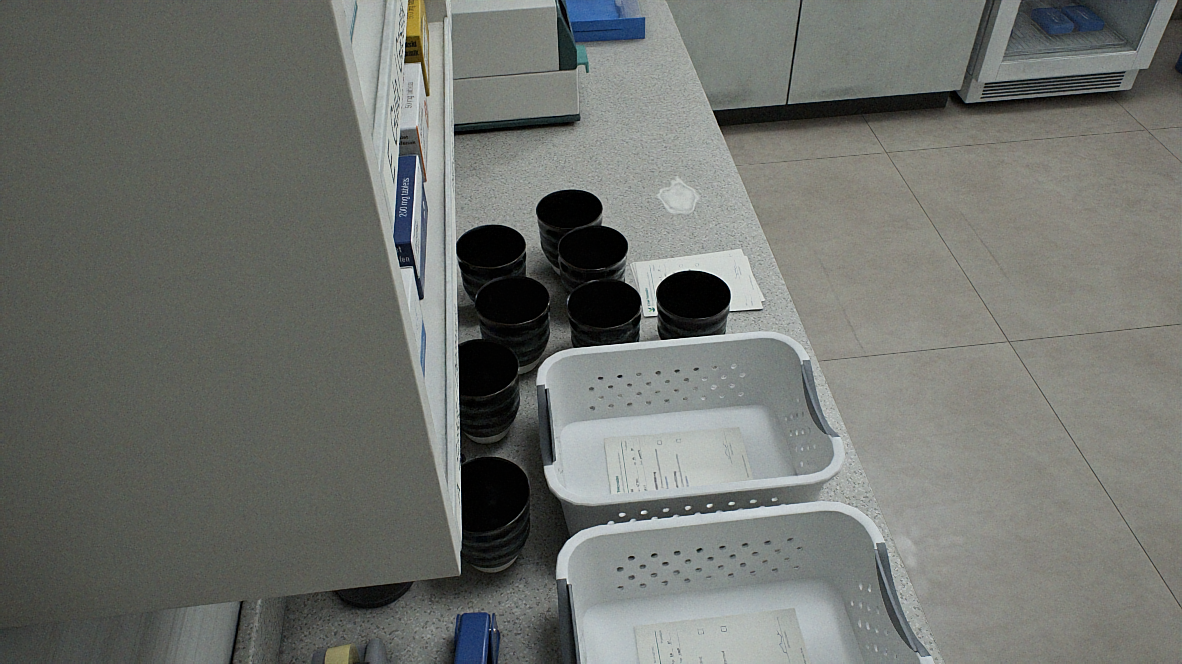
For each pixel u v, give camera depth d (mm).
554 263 1156
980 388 2236
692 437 981
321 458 377
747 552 819
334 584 441
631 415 1001
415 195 575
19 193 277
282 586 437
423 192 620
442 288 579
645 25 1704
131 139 269
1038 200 2786
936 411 2186
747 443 975
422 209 605
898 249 2632
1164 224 2685
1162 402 2189
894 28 2886
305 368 340
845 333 2387
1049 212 2741
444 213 637
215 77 259
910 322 2411
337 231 300
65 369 327
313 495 393
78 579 414
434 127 720
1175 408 2174
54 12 241
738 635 815
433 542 427
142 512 387
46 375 328
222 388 343
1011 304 2451
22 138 265
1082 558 1888
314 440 368
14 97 256
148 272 302
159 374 334
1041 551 1902
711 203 1294
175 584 426
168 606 438
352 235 302
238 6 246
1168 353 2306
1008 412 2178
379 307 324
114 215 286
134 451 361
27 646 460
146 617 598
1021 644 1756
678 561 816
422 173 658
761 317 1120
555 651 813
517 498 864
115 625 555
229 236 296
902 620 740
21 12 240
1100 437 2116
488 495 880
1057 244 2630
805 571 846
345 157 281
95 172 275
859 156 2983
